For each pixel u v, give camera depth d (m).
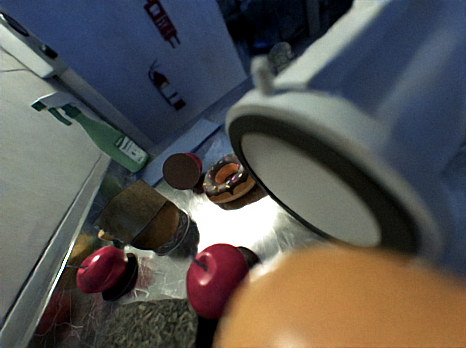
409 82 0.080
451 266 0.125
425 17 0.092
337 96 0.083
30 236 0.310
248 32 3.755
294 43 3.323
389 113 0.076
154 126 2.236
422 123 0.077
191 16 1.775
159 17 1.656
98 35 1.590
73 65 1.633
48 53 0.608
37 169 0.396
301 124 0.068
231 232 0.233
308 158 0.084
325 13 3.613
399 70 0.082
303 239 0.184
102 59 1.690
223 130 0.443
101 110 0.859
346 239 0.130
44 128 0.487
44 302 0.234
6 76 0.486
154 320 0.181
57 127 0.532
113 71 1.772
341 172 0.068
